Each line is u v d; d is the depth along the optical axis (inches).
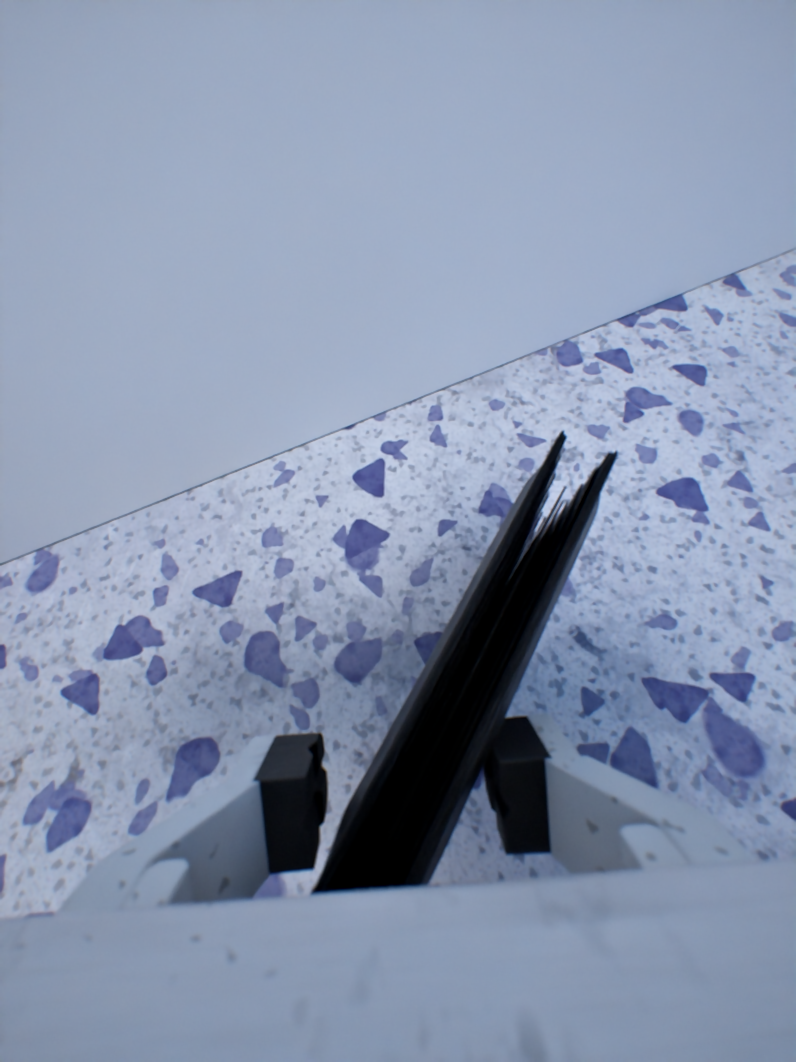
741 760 5.53
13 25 3.24
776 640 6.15
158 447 7.05
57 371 5.41
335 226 5.37
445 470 7.94
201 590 7.22
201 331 5.76
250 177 4.60
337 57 4.12
